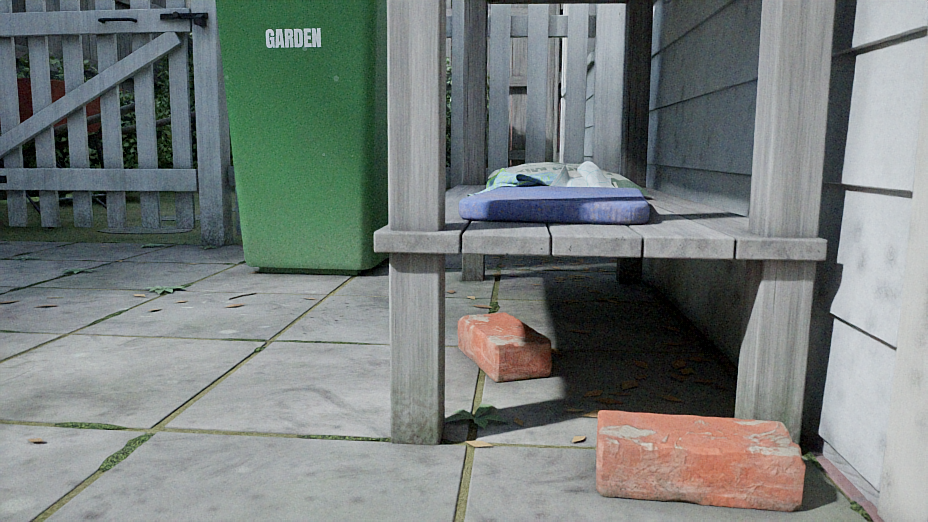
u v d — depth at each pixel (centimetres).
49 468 75.9
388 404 96.8
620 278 185.8
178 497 70.1
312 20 179.0
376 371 111.2
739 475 68.0
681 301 151.6
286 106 184.8
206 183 249.3
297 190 189.6
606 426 74.2
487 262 220.8
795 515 67.2
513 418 92.1
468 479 75.3
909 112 63.9
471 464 78.9
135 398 97.8
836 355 78.4
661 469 69.4
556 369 113.1
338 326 139.3
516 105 641.3
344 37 179.0
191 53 564.6
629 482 70.2
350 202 188.7
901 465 63.3
